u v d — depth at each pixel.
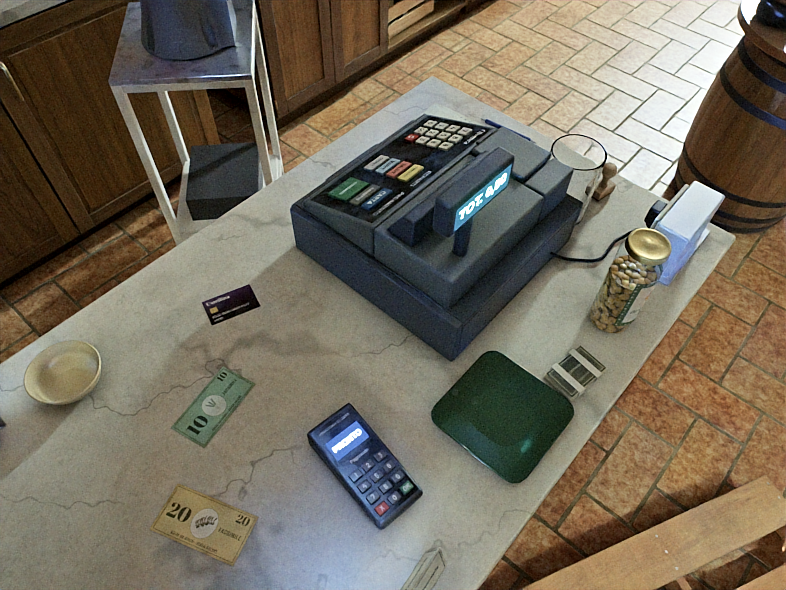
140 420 0.906
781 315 2.208
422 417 0.925
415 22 3.079
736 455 1.883
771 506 1.679
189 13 1.561
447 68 3.049
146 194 2.300
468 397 0.937
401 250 0.894
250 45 1.676
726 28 3.368
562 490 1.797
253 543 0.809
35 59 1.724
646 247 0.888
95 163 2.059
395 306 0.985
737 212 2.330
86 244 2.290
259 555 0.800
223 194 2.024
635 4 3.489
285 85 2.518
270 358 0.976
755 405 1.988
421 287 0.921
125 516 0.824
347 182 1.018
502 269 0.963
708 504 1.676
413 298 0.928
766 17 1.903
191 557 0.796
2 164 1.819
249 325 1.012
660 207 1.101
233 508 0.834
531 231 1.014
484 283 0.946
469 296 0.930
